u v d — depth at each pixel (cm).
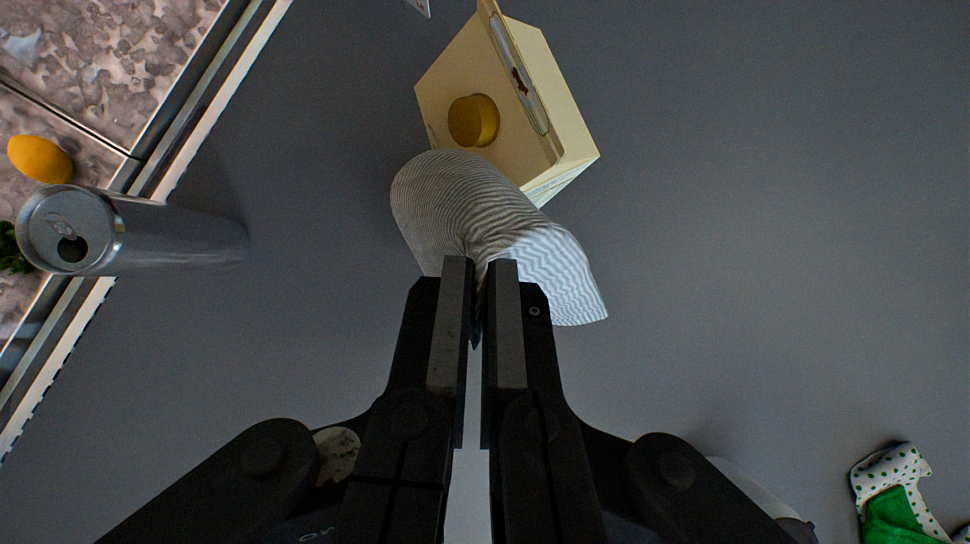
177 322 39.1
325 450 5.8
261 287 39.5
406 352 7.3
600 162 41.7
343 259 40.0
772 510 32.7
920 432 44.1
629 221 41.9
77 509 38.5
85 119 62.1
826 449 43.4
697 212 42.4
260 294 39.5
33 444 38.3
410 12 40.3
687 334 42.4
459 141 17.8
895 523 43.3
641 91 41.9
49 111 59.6
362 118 40.1
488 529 41.1
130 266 26.2
